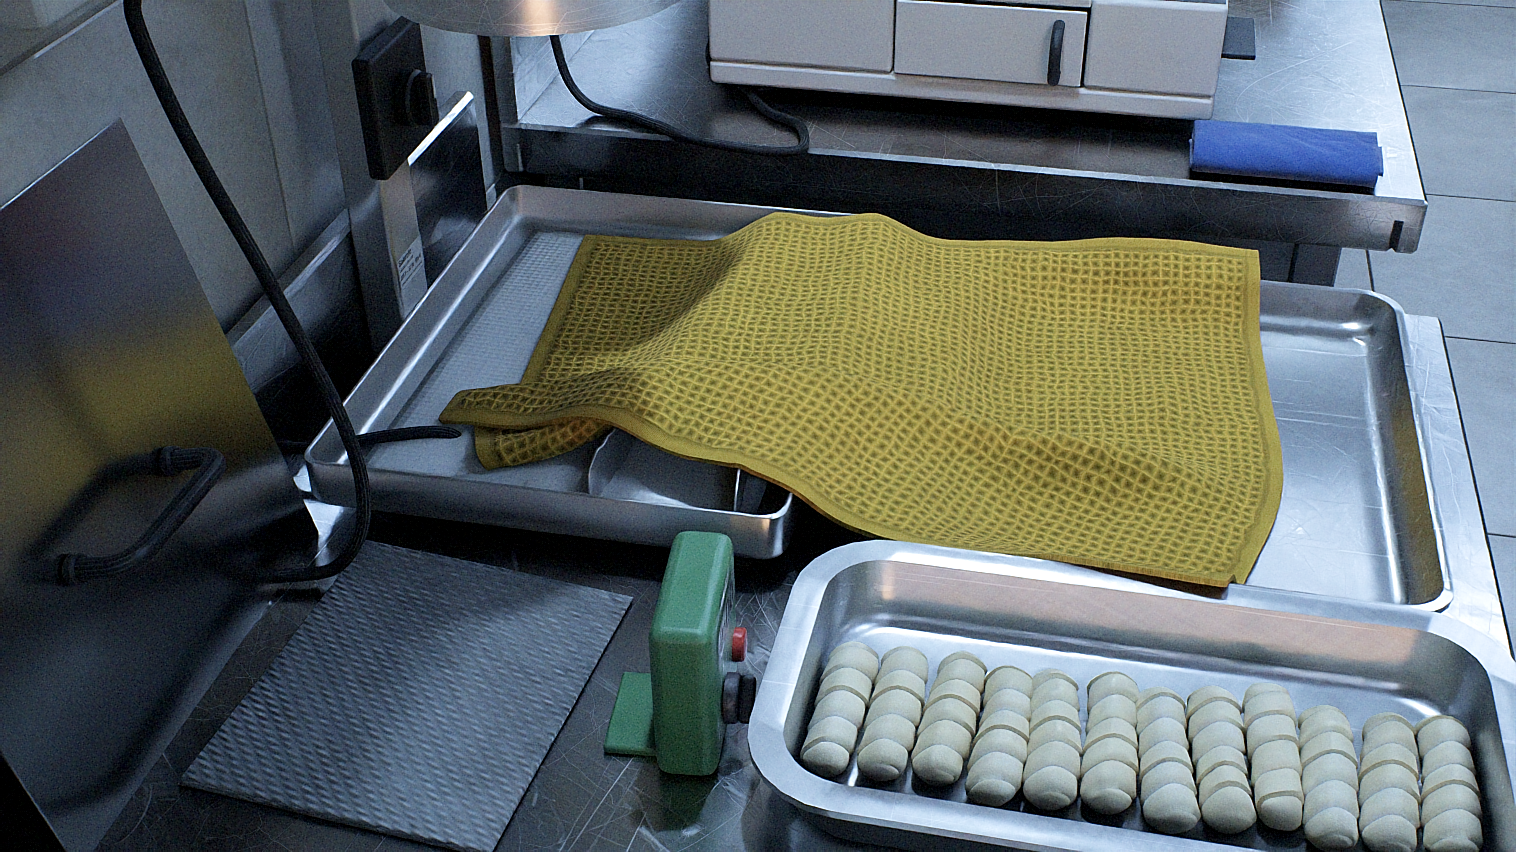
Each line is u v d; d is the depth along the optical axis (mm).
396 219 943
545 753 733
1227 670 768
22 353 678
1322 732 712
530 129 1178
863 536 863
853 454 860
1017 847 643
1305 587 819
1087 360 989
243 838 698
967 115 1181
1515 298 2725
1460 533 859
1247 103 1193
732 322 958
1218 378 970
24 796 704
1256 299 1022
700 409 869
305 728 744
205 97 819
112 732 709
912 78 1167
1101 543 844
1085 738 735
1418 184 1082
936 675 770
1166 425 928
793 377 884
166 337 765
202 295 793
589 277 1049
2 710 651
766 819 703
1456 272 2799
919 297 1003
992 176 1119
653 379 882
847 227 1057
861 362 928
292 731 742
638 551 855
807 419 865
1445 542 814
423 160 1035
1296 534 854
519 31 697
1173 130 1156
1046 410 945
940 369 943
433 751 732
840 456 856
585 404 873
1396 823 668
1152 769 698
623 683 766
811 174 1148
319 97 935
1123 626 773
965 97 1166
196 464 748
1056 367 983
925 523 829
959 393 935
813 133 1159
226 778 719
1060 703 726
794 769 673
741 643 747
